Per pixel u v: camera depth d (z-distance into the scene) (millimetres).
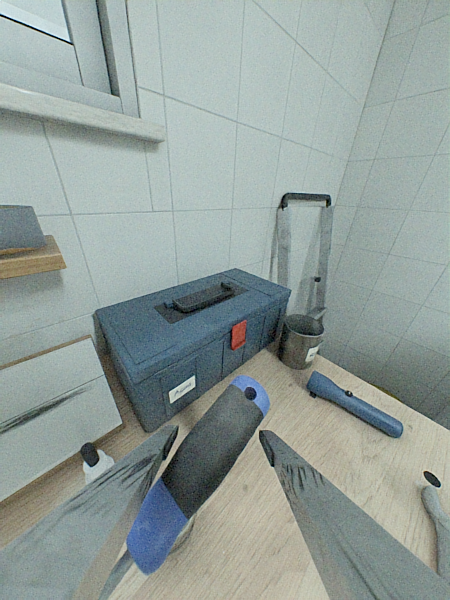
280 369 446
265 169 600
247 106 479
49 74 286
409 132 779
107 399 350
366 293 1054
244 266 716
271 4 425
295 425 339
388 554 51
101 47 309
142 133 329
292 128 611
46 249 248
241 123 487
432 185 774
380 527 59
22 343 356
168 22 324
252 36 424
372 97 827
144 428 311
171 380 300
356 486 270
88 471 227
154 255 463
